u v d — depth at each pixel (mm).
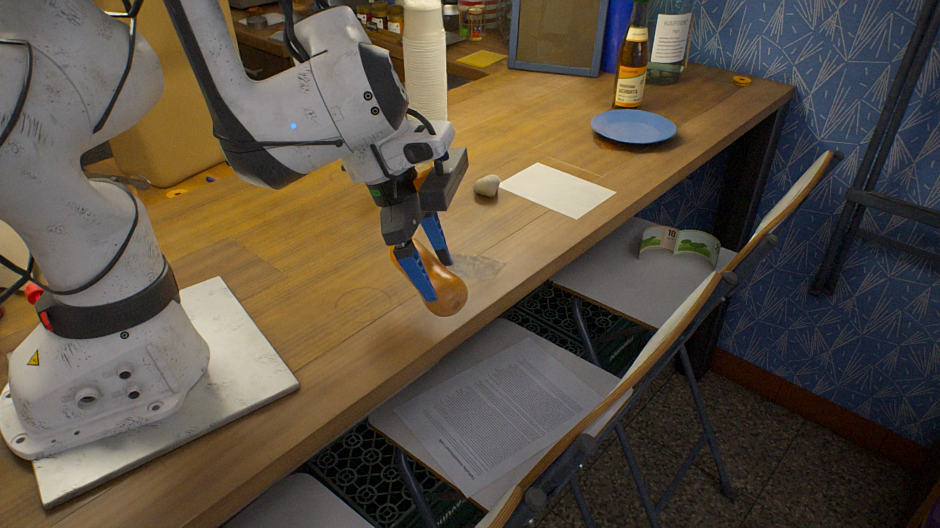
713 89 1563
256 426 710
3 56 518
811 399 1943
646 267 1377
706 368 2117
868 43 1442
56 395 658
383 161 697
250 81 593
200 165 1377
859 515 1712
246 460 672
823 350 1847
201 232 1036
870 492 1769
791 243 1771
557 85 1587
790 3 1514
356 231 1038
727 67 1679
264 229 1043
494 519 573
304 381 765
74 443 672
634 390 2082
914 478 1806
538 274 954
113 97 584
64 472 648
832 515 1712
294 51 644
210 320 840
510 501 590
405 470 1031
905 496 1759
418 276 755
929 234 1528
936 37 1355
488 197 1128
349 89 574
